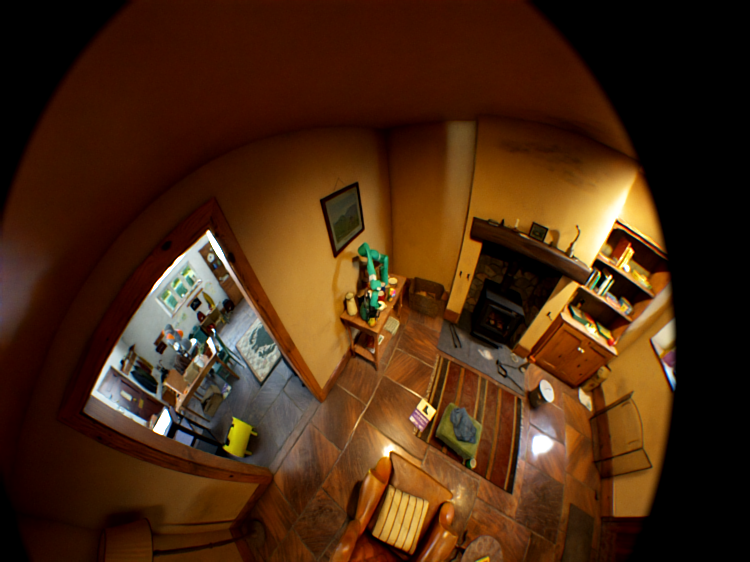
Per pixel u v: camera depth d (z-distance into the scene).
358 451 1.613
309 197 0.947
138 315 2.558
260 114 0.328
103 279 0.242
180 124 0.149
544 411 0.865
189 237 0.502
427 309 2.160
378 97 0.429
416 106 0.525
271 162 0.652
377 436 1.633
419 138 1.057
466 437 0.989
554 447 0.632
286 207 0.854
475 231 1.034
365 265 1.862
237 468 1.240
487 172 0.680
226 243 0.654
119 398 1.555
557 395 0.814
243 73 0.131
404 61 0.171
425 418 1.506
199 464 0.854
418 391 1.728
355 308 1.642
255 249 0.812
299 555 1.140
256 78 0.163
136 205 0.239
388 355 2.122
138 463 0.469
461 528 0.839
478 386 1.438
